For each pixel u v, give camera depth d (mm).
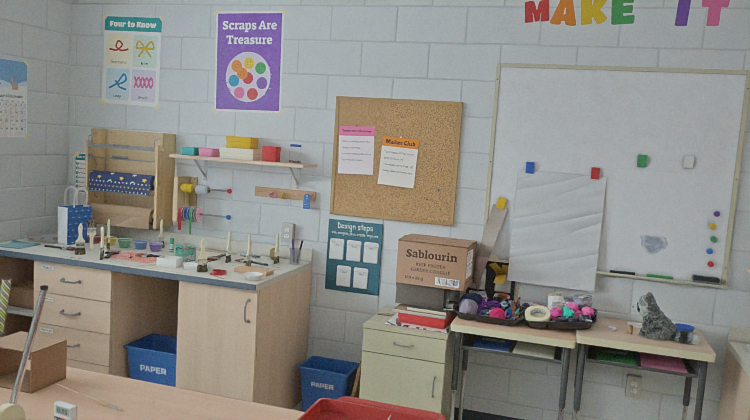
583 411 3730
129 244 4279
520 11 3643
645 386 3622
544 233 3670
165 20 4283
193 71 4256
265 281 3496
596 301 3659
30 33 4178
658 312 3283
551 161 3650
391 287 3995
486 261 3728
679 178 3471
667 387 3590
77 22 4478
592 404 3712
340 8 3938
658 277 3515
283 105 4096
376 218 3964
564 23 3583
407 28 3832
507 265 3778
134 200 4449
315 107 4037
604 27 3527
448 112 3789
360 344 4086
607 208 3587
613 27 3514
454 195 3816
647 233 3539
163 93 4333
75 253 3841
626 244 3575
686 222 3480
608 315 3647
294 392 4028
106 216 4301
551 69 3609
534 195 3678
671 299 3546
